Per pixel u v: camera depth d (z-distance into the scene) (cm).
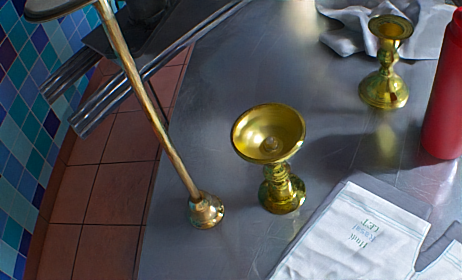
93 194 143.1
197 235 37.7
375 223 38.0
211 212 37.7
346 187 40.2
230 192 40.5
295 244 36.8
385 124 45.5
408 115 46.3
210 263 36.2
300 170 42.0
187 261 36.2
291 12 58.1
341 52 50.5
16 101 112.0
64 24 139.9
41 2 14.0
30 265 117.9
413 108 46.9
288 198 39.4
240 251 36.9
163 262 36.0
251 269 36.0
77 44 153.9
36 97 125.5
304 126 32.2
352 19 50.7
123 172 149.2
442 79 34.5
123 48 20.7
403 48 51.7
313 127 45.2
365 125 45.4
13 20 102.5
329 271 35.3
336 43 51.2
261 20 57.1
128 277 124.6
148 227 38.1
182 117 46.3
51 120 137.9
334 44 51.3
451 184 41.1
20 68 112.3
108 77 182.6
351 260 35.9
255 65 51.2
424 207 39.1
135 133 160.6
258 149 33.6
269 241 37.6
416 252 36.4
